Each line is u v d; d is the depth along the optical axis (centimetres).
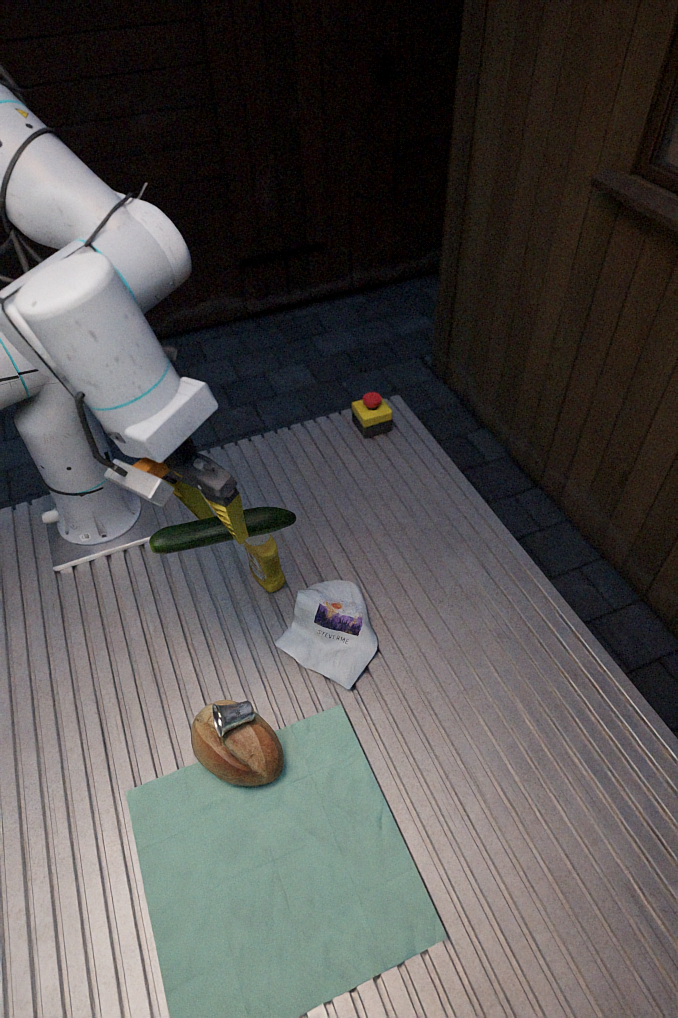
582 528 235.3
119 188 275.0
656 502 195.5
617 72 161.7
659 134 157.5
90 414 106.8
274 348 322.9
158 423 65.4
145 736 96.2
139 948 78.3
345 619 103.6
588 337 200.9
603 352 196.7
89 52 240.4
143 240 69.4
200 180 285.8
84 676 103.2
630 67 157.9
